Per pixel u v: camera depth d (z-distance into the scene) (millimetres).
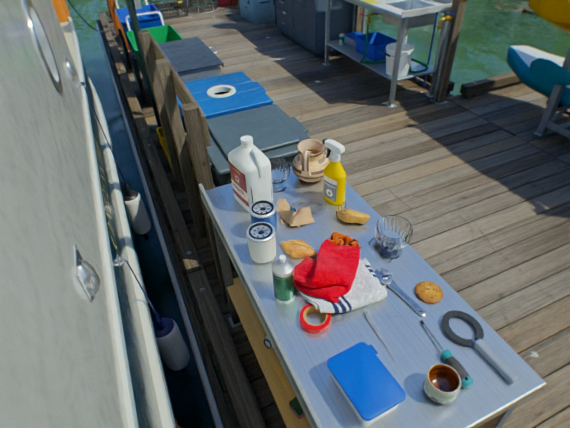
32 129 925
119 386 994
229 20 7108
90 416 697
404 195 3055
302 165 1606
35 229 719
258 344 1767
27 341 534
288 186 1707
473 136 3684
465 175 3221
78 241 1048
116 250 1772
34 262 659
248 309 1913
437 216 2863
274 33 6390
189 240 2564
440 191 3073
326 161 1676
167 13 7667
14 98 850
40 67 1281
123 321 1364
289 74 5029
